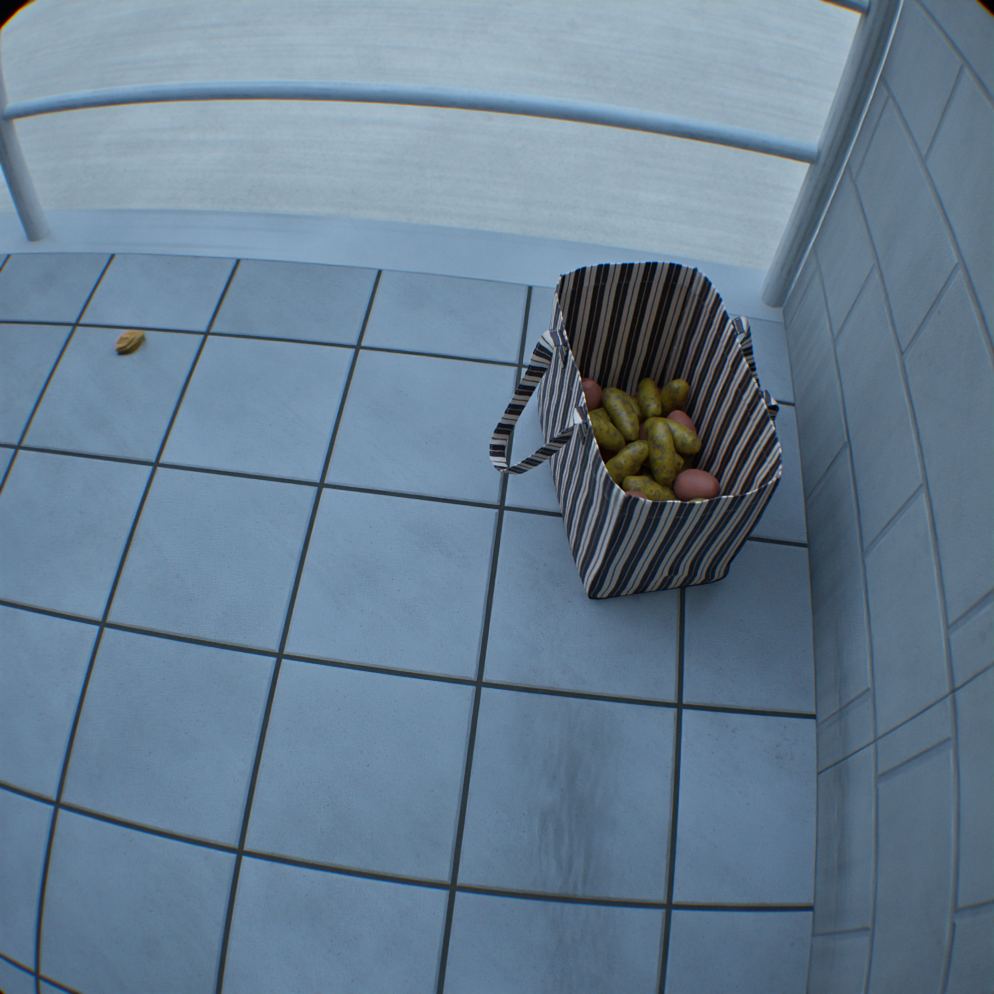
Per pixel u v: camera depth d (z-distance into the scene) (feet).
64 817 3.467
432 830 3.614
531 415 4.787
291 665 3.963
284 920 3.350
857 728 3.453
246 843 3.513
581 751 3.840
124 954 3.166
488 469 4.588
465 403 4.803
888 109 3.585
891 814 2.953
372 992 3.216
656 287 4.175
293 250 5.363
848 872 3.210
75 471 4.426
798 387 4.911
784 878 3.557
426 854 3.556
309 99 4.354
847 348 4.140
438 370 4.913
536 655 4.070
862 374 3.911
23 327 4.957
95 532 4.244
